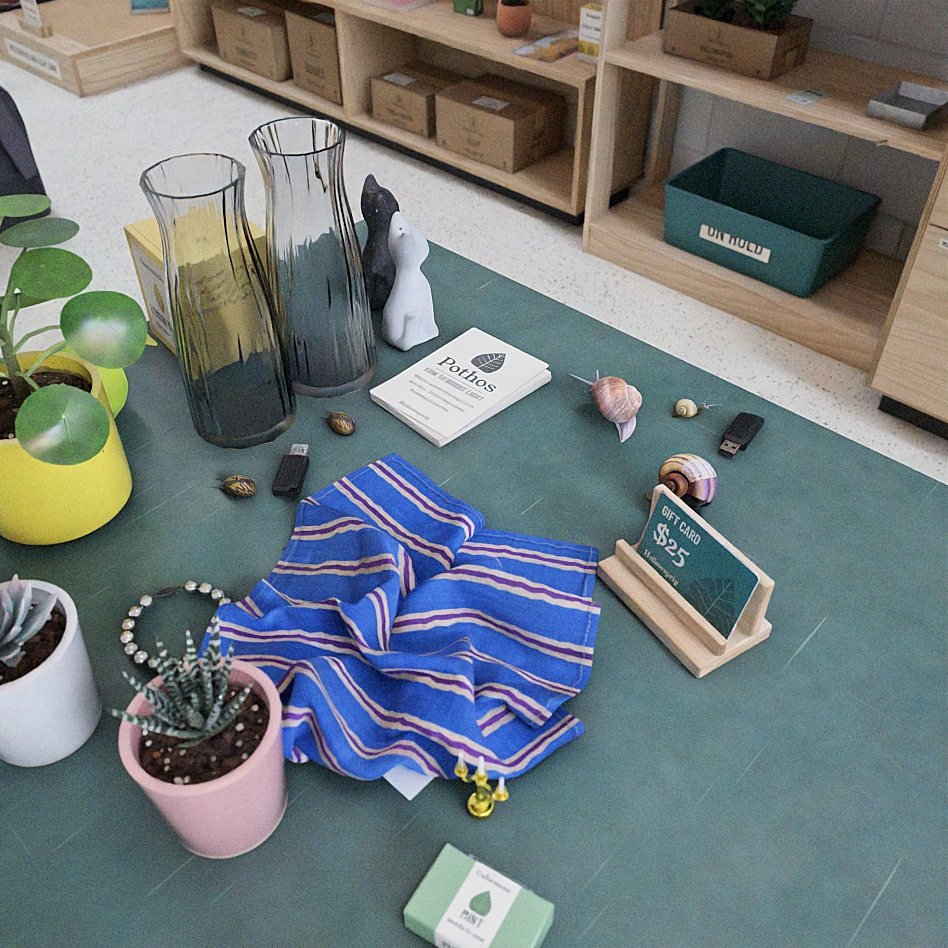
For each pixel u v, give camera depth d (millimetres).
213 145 3274
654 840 491
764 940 454
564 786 513
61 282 531
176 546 645
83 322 568
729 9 2316
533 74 3019
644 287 2590
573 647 556
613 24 2319
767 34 2149
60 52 3508
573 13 2793
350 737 512
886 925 459
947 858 484
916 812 503
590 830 495
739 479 695
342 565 612
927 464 2054
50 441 550
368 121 3209
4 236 593
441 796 509
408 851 486
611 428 738
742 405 760
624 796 509
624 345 822
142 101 3566
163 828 495
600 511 670
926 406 2018
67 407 561
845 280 2428
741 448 715
